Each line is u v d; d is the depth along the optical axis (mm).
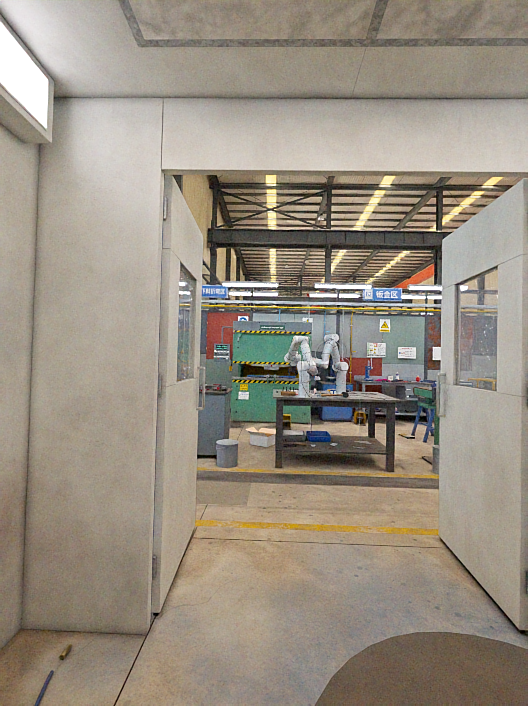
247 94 1634
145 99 1669
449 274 2477
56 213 1670
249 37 1306
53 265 1665
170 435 1842
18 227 1557
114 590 1623
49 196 1673
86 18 1283
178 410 2006
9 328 1518
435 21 1228
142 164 1663
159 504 1732
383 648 612
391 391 8033
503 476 1814
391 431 4073
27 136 1528
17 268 1557
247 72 1508
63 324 1657
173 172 1685
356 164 1632
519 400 1703
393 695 527
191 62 1464
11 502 1554
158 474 1735
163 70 1508
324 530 2641
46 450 1647
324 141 1639
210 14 1222
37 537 1639
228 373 8154
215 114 1657
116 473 1634
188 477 2331
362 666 575
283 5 1185
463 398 2242
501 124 1616
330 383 7267
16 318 1558
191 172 1681
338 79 1534
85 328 1654
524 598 1670
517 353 1726
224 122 1655
